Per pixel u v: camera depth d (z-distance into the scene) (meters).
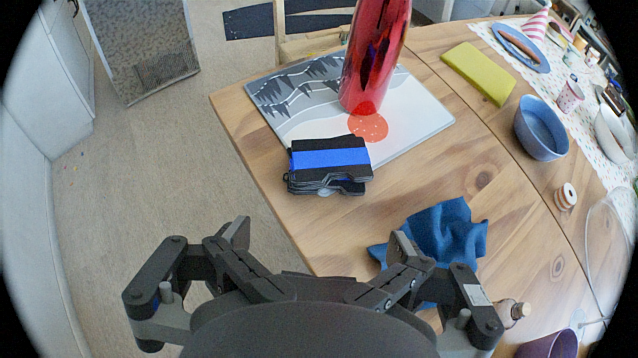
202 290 0.995
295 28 1.753
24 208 0.765
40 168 1.022
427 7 1.706
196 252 0.131
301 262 1.084
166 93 1.426
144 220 1.095
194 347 0.051
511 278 0.343
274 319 0.053
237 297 0.097
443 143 0.443
